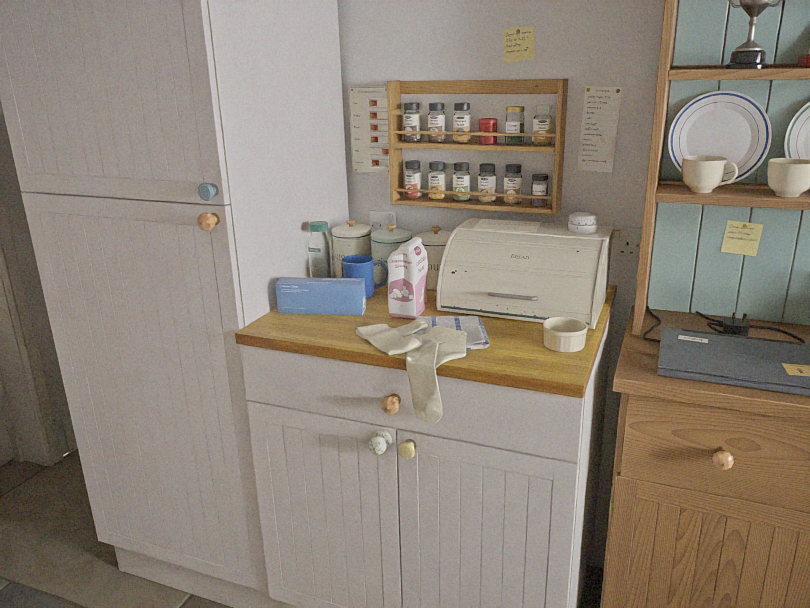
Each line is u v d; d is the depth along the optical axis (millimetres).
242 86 1416
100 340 1688
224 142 1381
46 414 2576
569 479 1299
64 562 2113
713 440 1325
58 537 2226
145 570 2021
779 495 1312
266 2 1463
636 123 1593
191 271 1501
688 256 1626
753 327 1568
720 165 1390
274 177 1565
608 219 1691
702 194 1412
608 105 1600
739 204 1382
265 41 1475
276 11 1501
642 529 1450
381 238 1718
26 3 1430
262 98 1487
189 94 1351
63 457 2671
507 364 1302
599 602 1910
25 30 1455
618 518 1463
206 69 1316
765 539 1353
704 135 1506
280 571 1702
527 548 1391
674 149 1522
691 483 1372
